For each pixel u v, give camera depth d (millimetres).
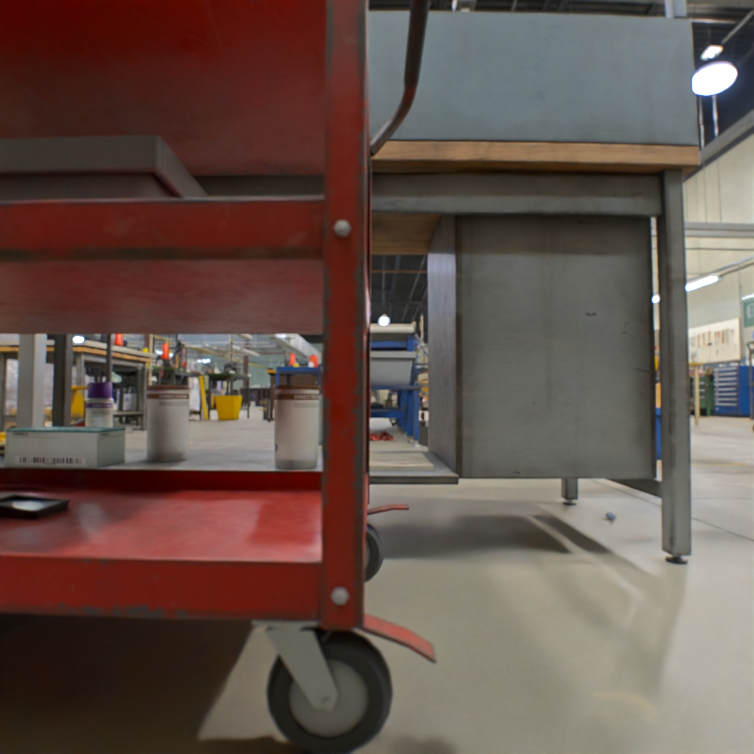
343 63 455
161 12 569
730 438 4401
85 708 540
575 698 568
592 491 1880
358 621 434
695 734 498
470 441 1095
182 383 7579
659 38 1061
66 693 567
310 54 646
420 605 838
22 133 832
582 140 1051
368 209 1011
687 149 1050
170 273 507
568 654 670
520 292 1108
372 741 497
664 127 1052
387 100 1056
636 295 1107
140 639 705
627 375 1099
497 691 585
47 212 454
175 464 1188
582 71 1058
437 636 727
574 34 1062
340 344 444
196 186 725
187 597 438
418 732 511
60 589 439
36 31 593
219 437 4398
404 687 595
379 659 476
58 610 438
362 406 442
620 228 1114
